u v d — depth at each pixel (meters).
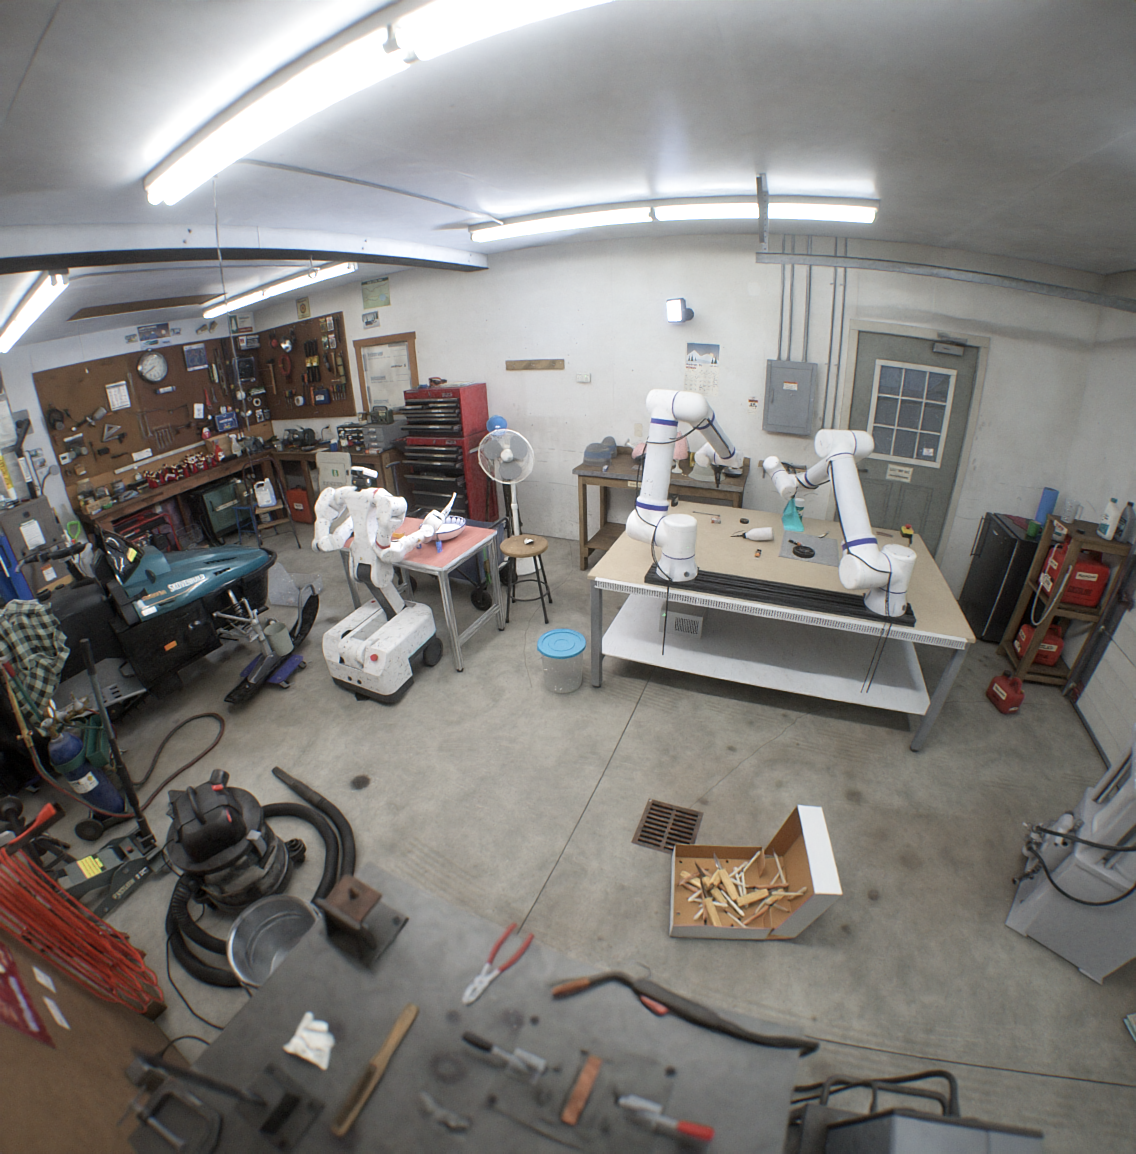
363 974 0.760
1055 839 1.190
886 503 3.427
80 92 0.593
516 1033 0.674
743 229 2.878
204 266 2.483
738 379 3.528
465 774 2.270
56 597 1.979
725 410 3.678
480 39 0.803
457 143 1.439
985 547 2.937
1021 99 0.729
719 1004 1.256
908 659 2.488
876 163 1.406
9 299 1.724
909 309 2.765
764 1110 0.515
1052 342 2.372
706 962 1.400
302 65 0.754
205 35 0.578
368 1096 0.550
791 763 2.210
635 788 2.164
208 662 3.073
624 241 3.380
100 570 2.179
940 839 1.675
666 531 2.254
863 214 1.901
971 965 1.168
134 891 1.495
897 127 1.078
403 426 4.288
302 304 4.889
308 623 3.263
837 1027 1.110
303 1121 0.489
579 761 2.334
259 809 1.554
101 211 1.216
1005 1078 0.813
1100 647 2.026
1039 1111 0.701
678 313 3.306
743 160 1.609
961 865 1.539
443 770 2.292
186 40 0.573
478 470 4.563
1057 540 2.458
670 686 2.814
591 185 2.054
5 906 0.674
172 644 2.356
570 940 1.518
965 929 1.295
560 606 3.682
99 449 3.930
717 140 1.430
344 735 2.495
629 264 3.452
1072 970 1.019
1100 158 0.849
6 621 1.693
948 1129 0.417
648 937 1.511
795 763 2.207
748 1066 0.588
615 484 3.726
